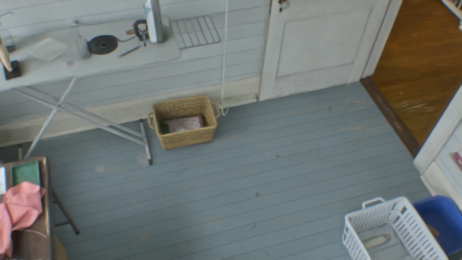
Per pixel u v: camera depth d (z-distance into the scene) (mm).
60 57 2183
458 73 3541
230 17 2678
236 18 2698
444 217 2641
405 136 3081
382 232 2593
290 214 2653
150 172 2814
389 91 3374
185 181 2778
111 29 2341
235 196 2720
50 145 2927
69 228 2544
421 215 2675
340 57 3141
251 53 2970
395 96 3341
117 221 2584
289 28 2771
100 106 2924
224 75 3058
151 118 3112
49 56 2180
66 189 2712
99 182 2753
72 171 2799
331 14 2776
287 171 2856
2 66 2128
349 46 3077
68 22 2374
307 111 3209
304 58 3034
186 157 2900
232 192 2738
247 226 2591
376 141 3047
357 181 2826
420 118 3203
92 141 2961
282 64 3014
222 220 2610
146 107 3046
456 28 3940
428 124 3167
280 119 3149
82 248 2468
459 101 2389
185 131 2790
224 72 2810
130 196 2695
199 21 2631
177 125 3034
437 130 2622
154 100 3015
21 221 1765
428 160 2766
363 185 2808
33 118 2836
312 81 3242
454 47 3758
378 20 2943
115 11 2409
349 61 3207
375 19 2927
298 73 3135
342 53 3113
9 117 2770
